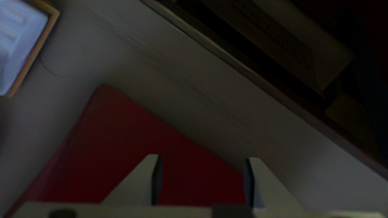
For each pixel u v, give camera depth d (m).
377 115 1.052
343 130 0.730
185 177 0.654
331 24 1.503
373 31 1.502
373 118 1.058
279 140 0.721
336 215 0.136
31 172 0.774
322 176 0.740
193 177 0.664
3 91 0.665
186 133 0.727
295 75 1.035
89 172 0.563
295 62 1.133
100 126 0.629
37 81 0.711
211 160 0.716
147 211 0.135
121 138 0.635
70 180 0.540
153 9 0.658
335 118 1.389
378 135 1.009
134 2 0.655
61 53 0.691
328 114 1.385
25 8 0.615
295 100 0.699
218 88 0.695
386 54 1.528
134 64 0.690
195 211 0.136
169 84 0.698
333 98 1.376
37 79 0.709
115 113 0.664
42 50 0.691
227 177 0.709
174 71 0.690
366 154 0.722
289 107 0.700
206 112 0.711
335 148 0.720
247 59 0.697
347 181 0.740
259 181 0.223
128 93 0.708
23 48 0.643
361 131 1.399
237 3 1.153
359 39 1.323
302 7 1.488
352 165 0.729
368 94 1.128
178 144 0.696
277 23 1.243
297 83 1.217
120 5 0.658
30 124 0.740
